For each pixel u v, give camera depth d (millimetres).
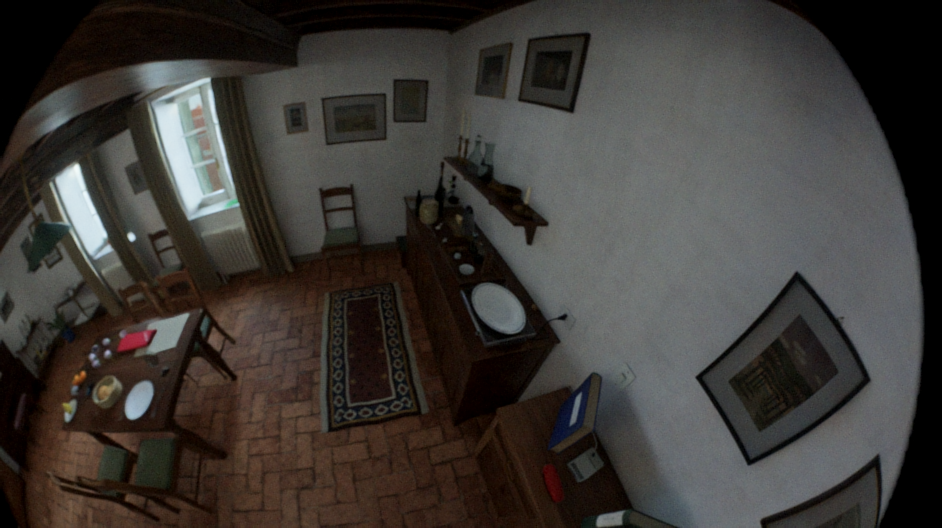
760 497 319
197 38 302
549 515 812
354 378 2016
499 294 1358
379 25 1360
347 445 1658
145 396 891
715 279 495
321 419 1752
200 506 1048
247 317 2331
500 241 1699
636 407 825
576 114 811
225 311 2353
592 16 503
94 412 696
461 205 2251
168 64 264
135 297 2139
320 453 1590
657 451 722
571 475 920
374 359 2157
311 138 2021
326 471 1514
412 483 1537
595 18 499
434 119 2239
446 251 1685
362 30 1395
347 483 1483
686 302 598
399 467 1601
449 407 1935
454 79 1793
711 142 389
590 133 784
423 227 1903
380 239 3148
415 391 1995
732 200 393
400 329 2402
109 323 1952
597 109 708
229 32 448
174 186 1568
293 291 2640
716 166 404
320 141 2075
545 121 994
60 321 1287
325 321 2392
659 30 337
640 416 806
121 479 733
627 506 814
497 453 1183
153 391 929
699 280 545
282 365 2019
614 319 900
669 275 642
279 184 2234
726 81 261
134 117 867
